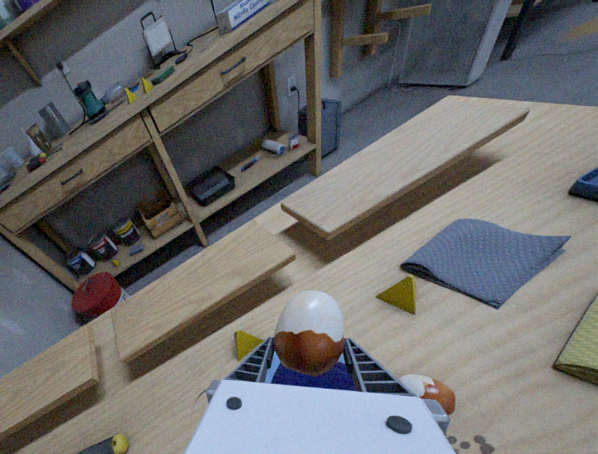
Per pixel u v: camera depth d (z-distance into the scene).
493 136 0.392
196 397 0.417
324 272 0.450
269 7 1.103
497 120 0.393
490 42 1.513
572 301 0.294
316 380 0.339
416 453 0.065
